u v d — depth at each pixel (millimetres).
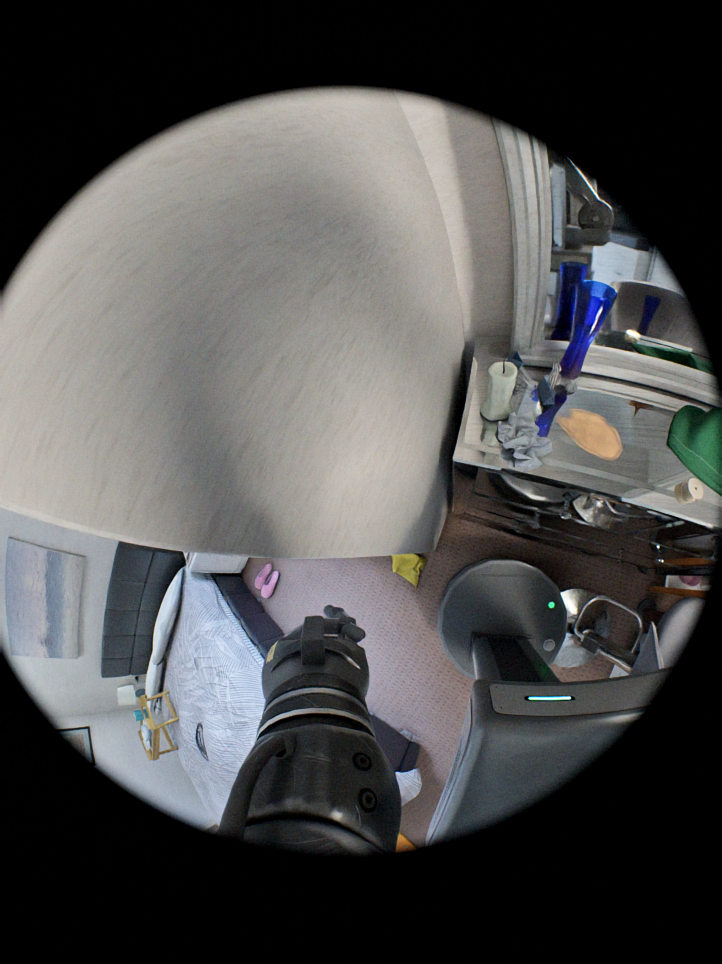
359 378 123
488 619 553
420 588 926
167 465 53
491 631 528
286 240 58
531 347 279
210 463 65
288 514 101
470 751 63
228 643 836
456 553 905
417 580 940
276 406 81
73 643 599
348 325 103
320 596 1197
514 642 440
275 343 73
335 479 127
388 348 144
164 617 918
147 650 1095
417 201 129
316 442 106
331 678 75
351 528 160
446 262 240
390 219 104
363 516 173
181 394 52
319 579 1253
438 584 889
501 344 360
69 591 669
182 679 758
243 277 53
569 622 464
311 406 97
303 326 80
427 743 511
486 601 586
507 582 573
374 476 172
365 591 1068
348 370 113
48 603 513
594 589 473
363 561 1151
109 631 845
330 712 54
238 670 695
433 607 853
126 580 1015
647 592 293
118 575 963
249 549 85
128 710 816
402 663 794
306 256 68
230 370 62
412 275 151
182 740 547
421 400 232
